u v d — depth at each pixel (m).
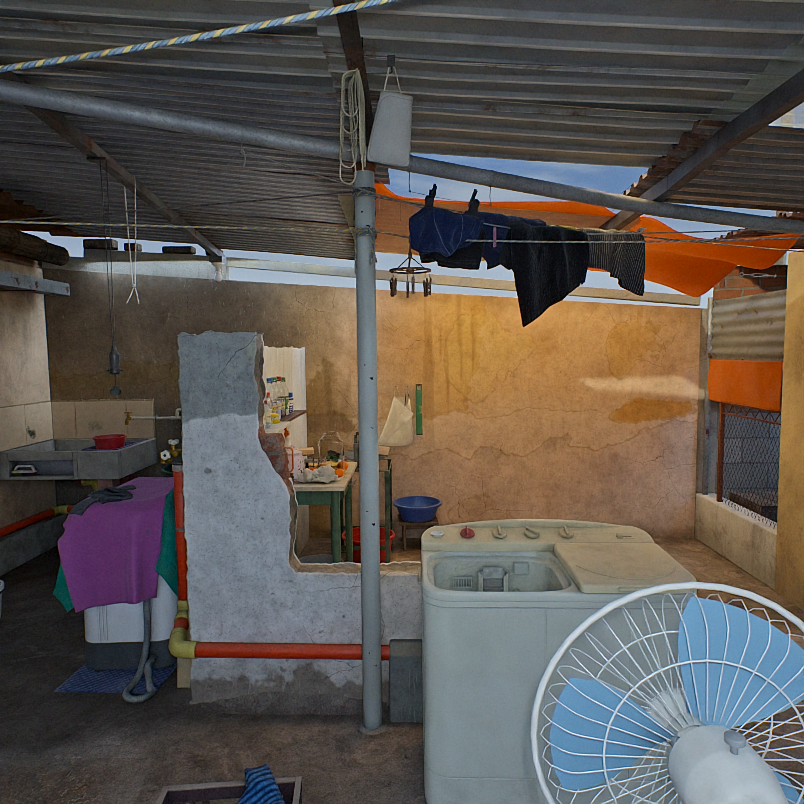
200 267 4.716
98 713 2.540
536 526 2.301
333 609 2.534
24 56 1.976
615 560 2.026
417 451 4.780
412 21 1.590
